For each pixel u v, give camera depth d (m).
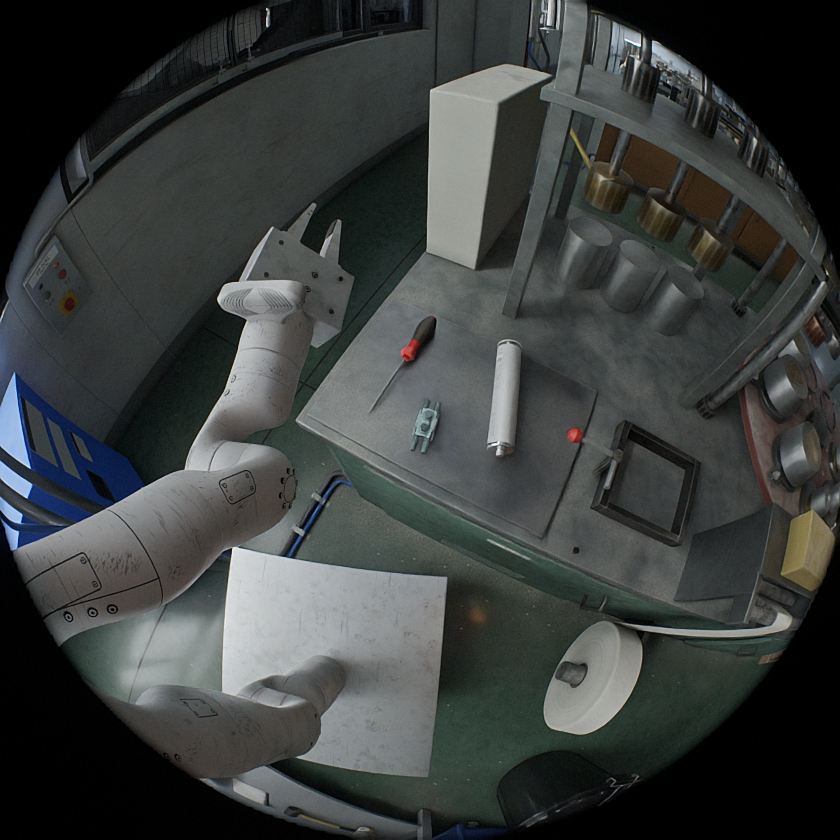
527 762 0.913
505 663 1.162
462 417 0.703
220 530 0.221
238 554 0.681
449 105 0.530
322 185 2.117
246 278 0.340
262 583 0.658
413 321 0.797
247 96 1.191
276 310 0.331
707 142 0.361
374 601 0.654
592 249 0.747
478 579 1.310
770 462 0.578
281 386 0.336
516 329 0.807
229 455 0.292
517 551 0.719
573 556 0.602
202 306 1.745
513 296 0.758
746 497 0.631
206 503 0.216
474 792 0.871
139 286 1.299
